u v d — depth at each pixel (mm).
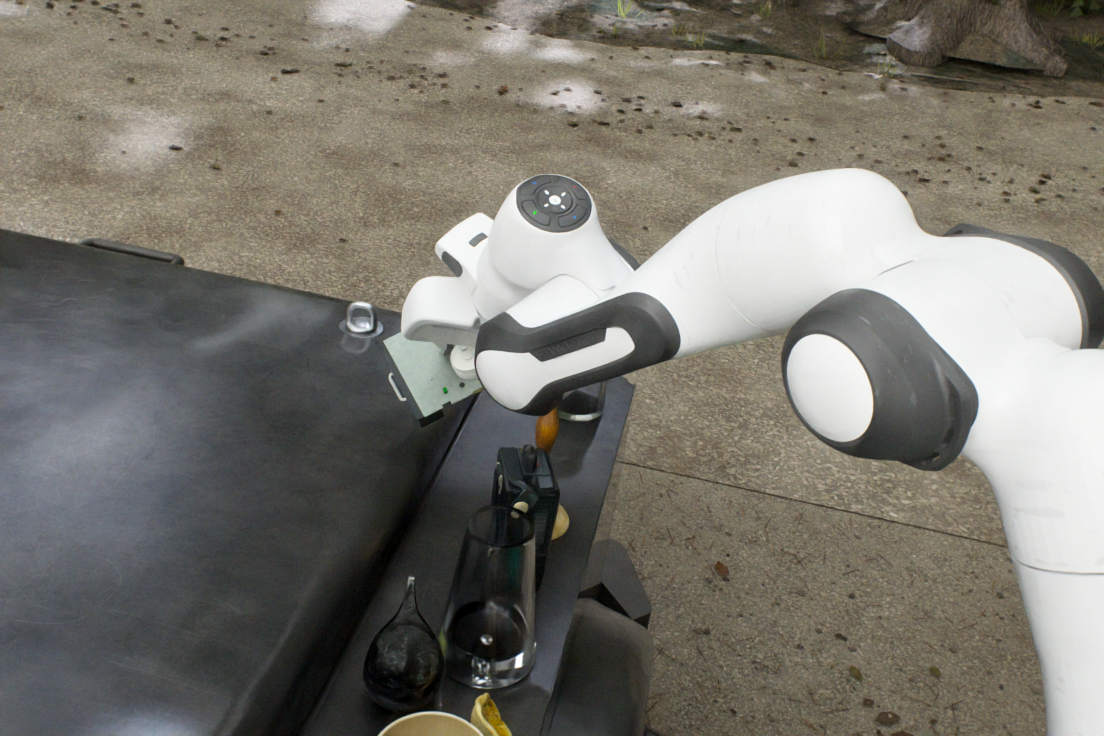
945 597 2976
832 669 2698
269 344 1483
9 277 1556
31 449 1184
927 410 660
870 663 2729
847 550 3092
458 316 1178
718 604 2840
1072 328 726
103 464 1189
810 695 2618
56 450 1188
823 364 681
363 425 1341
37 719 897
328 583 1089
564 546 1288
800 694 2616
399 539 1259
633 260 1071
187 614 1018
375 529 1185
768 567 2988
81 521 1110
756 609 2842
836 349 676
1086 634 654
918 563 3082
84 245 1696
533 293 1043
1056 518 648
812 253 751
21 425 1219
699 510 3164
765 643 2743
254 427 1302
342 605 1092
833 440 704
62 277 1579
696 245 842
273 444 1276
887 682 2686
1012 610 2967
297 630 1026
